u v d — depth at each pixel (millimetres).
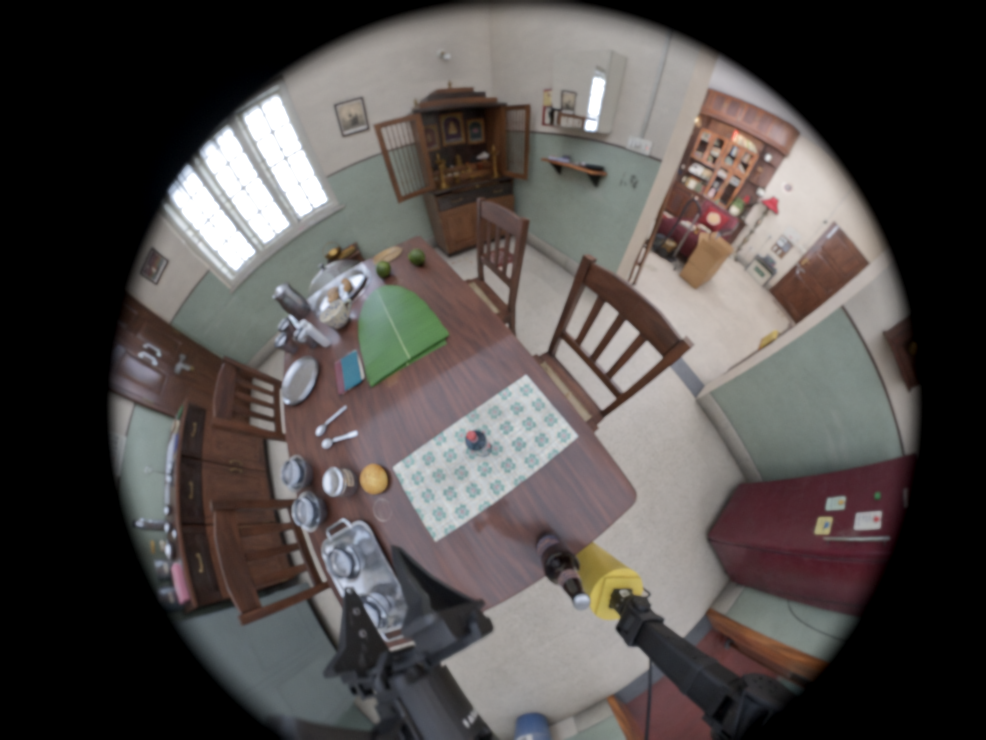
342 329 604
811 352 428
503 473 441
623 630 228
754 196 1389
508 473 441
